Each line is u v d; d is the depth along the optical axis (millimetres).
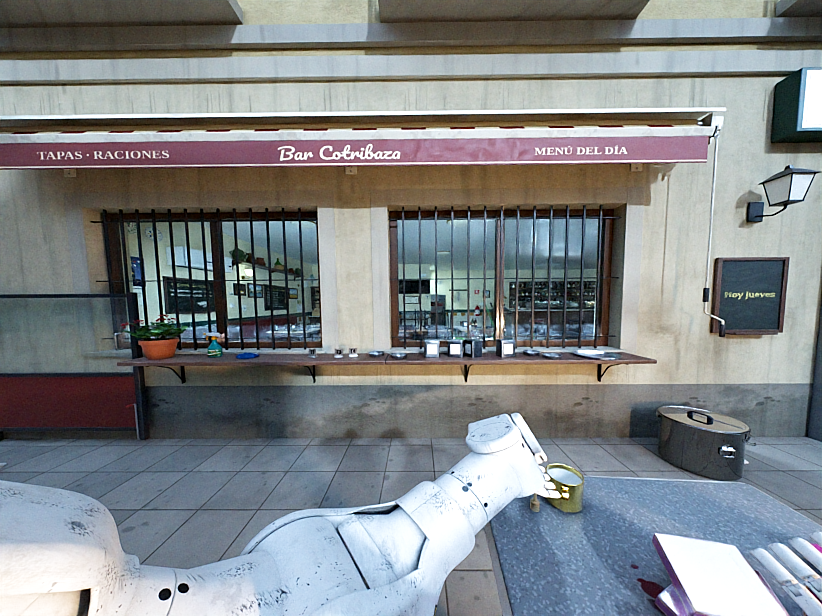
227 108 1856
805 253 1903
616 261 1984
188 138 1586
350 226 1910
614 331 2012
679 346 1958
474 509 297
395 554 247
